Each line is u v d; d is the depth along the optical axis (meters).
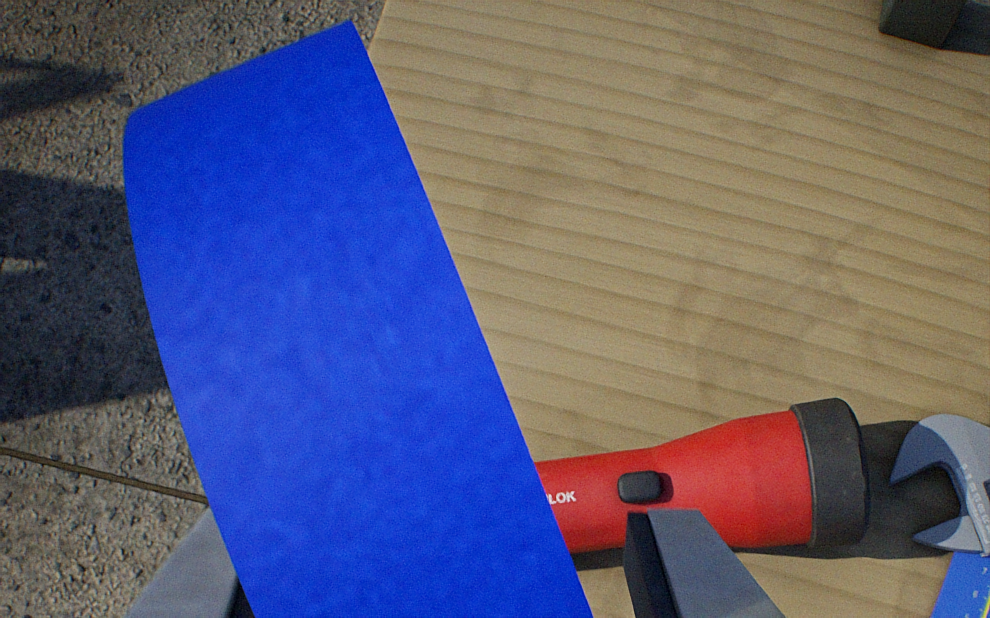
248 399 0.100
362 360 0.100
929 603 0.523
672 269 0.539
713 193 0.545
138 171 0.110
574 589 0.103
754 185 0.546
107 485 1.321
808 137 0.550
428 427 0.100
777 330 0.537
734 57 0.555
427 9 0.553
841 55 0.557
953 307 0.541
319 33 0.125
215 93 0.117
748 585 0.119
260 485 0.099
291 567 0.100
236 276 0.102
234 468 0.099
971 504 0.514
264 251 0.103
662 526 0.129
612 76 0.551
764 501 0.478
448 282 0.101
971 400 0.536
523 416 0.528
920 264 0.544
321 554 0.100
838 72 0.556
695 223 0.542
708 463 0.481
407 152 0.105
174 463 1.327
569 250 0.539
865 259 0.543
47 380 1.335
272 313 0.101
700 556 0.123
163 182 0.108
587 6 0.556
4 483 1.317
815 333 0.537
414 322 0.101
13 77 1.386
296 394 0.100
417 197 0.103
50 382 1.335
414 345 0.100
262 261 0.102
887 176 0.549
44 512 1.314
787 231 0.543
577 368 0.531
